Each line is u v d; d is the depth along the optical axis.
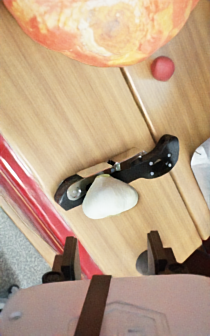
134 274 0.442
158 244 0.234
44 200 0.370
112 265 0.420
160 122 0.405
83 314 0.152
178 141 0.405
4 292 1.297
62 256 0.228
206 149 0.403
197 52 0.408
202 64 0.416
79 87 0.344
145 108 0.390
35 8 0.236
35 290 0.177
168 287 0.172
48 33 0.248
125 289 0.172
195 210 0.471
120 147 0.386
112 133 0.376
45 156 0.343
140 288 0.172
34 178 0.351
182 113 0.419
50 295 0.172
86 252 0.414
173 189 0.441
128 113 0.380
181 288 0.171
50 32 0.246
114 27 0.249
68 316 0.157
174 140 0.401
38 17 0.240
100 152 0.374
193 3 0.289
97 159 0.374
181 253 0.477
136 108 0.384
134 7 0.245
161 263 0.218
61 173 0.357
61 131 0.346
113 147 0.381
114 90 0.365
